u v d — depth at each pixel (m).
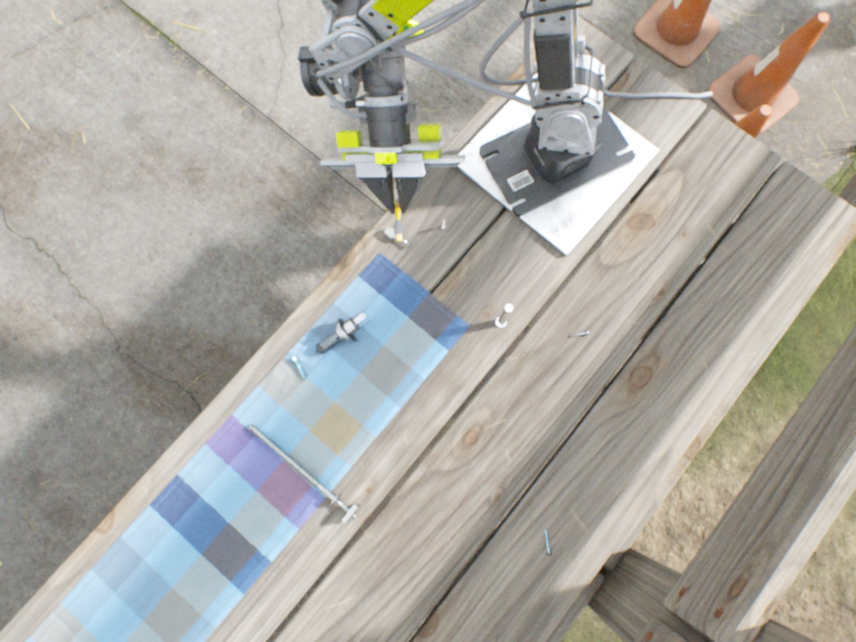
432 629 0.739
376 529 0.765
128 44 1.635
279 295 1.477
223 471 0.780
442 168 0.878
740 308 0.831
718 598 0.558
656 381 0.808
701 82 1.610
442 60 1.625
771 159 0.882
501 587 0.750
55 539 1.349
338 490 0.776
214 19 1.653
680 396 0.804
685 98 0.904
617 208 0.864
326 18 0.677
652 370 0.812
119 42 1.637
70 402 1.417
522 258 0.847
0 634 0.738
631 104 0.902
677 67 1.620
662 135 0.890
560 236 0.842
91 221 1.520
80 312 1.467
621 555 0.883
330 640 0.736
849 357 0.667
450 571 0.754
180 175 1.548
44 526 1.355
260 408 0.798
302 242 1.508
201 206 1.529
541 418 0.797
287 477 0.778
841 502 0.536
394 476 0.780
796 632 0.485
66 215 1.523
